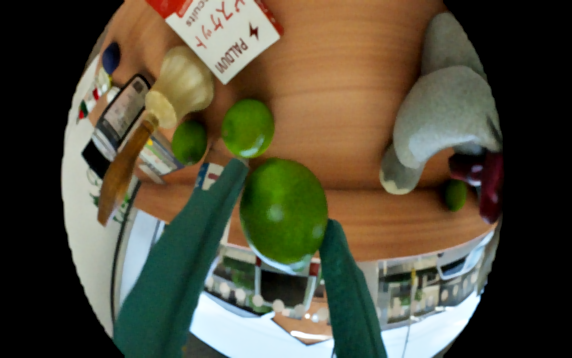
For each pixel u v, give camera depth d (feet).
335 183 0.821
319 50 0.337
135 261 1.429
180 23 0.226
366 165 0.658
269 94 0.479
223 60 0.328
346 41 0.298
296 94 0.464
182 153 0.516
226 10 0.221
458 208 0.443
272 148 0.693
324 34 0.298
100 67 0.241
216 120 0.602
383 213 0.707
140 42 0.273
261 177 0.249
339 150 0.624
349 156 0.638
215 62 0.332
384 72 0.328
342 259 0.220
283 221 0.214
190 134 0.524
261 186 0.237
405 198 0.699
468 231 0.408
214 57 0.320
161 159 0.868
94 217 0.924
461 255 7.341
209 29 0.256
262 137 0.431
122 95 0.298
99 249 0.911
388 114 0.430
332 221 0.294
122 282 1.069
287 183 0.232
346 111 0.473
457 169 0.221
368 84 0.375
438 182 0.603
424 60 0.201
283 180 0.235
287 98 0.481
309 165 0.742
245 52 0.309
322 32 0.295
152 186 1.461
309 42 0.324
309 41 0.322
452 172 0.251
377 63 0.316
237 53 0.312
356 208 0.769
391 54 0.278
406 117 0.239
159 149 0.769
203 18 0.229
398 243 0.605
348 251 0.236
